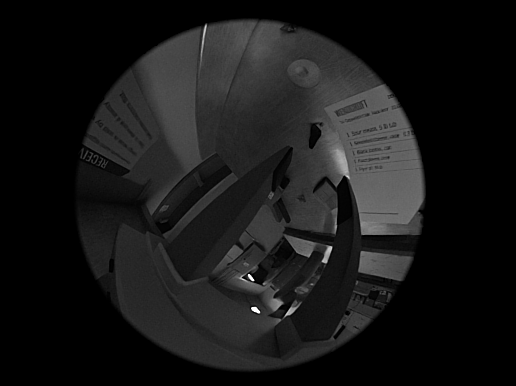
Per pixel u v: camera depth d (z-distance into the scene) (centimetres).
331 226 19.6
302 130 11.9
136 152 6.1
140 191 15.2
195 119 16.6
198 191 142.8
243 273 171.0
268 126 16.8
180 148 25.2
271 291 173.6
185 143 25.4
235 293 143.5
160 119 6.9
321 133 9.2
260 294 178.7
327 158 11.6
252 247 190.5
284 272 210.6
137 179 11.3
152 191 24.3
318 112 6.3
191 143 28.7
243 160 35.1
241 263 173.7
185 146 27.0
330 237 21.9
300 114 9.3
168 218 111.0
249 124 19.7
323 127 7.9
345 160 8.0
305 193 22.9
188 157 35.7
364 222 6.8
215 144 40.1
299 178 21.5
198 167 52.6
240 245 192.7
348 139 5.1
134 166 7.7
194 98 9.2
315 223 26.2
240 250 176.2
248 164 34.6
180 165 34.8
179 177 42.5
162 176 26.5
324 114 5.7
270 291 175.5
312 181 18.6
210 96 10.4
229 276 160.9
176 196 94.2
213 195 186.3
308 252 37.3
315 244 27.0
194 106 12.2
